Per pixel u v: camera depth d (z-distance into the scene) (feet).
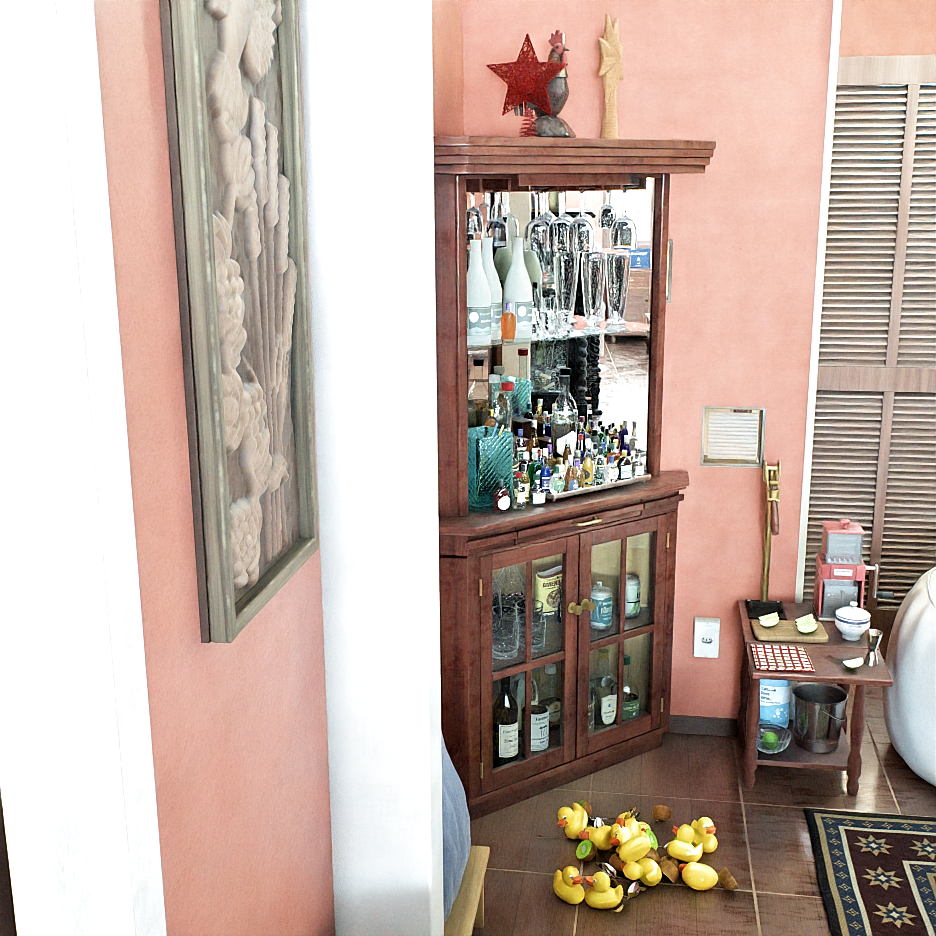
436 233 9.476
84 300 3.796
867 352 13.310
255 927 5.794
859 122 12.712
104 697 4.098
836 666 10.141
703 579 11.820
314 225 6.279
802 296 11.007
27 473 3.938
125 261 4.145
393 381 6.415
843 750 11.239
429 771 6.961
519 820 10.609
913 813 10.671
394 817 7.065
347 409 6.496
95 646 4.055
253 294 5.271
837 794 11.012
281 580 5.596
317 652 6.738
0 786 4.260
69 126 3.664
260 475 5.367
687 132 10.825
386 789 7.028
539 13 10.787
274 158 5.400
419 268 6.244
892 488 13.587
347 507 6.636
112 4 3.987
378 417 6.478
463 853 8.355
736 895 9.468
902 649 11.262
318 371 6.471
